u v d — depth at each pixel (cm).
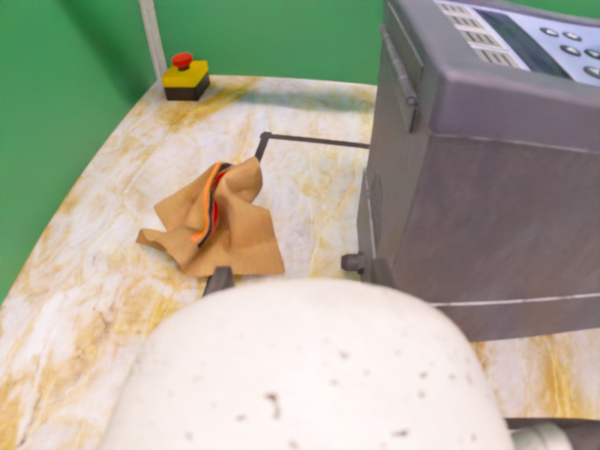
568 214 21.5
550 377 33.8
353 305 6.1
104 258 44.8
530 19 23.8
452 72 14.9
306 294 6.4
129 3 56.9
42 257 44.8
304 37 64.5
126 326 38.9
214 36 66.6
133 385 5.6
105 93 57.5
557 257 25.3
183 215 46.5
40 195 46.0
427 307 6.9
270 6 60.5
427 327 6.1
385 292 6.8
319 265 44.2
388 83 27.8
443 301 30.4
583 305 31.6
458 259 25.6
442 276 27.4
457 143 17.9
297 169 54.6
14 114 38.3
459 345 6.1
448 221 22.5
